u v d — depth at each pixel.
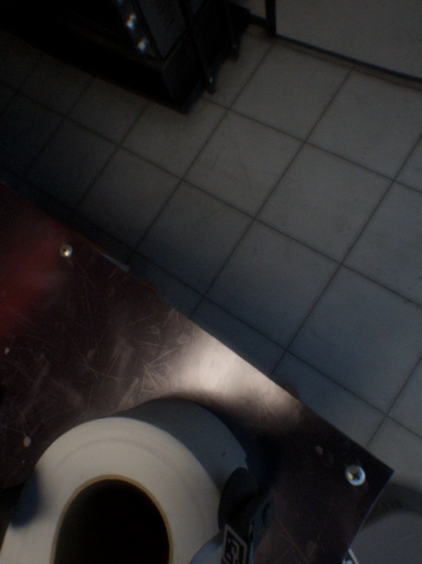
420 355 0.952
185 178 1.244
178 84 1.196
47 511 0.229
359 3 1.014
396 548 0.750
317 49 1.209
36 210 0.420
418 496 0.853
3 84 1.562
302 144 1.168
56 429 0.353
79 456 0.232
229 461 0.258
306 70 1.225
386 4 0.984
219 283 1.130
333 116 1.164
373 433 0.938
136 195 1.276
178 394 0.332
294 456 0.298
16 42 1.592
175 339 0.345
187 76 1.212
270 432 0.306
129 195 1.283
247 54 1.297
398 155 1.085
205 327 1.109
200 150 1.254
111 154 1.342
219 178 1.213
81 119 1.416
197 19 1.087
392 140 1.100
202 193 1.216
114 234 1.262
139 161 1.305
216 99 1.285
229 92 1.279
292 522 0.288
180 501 0.212
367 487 0.281
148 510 0.316
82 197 1.330
